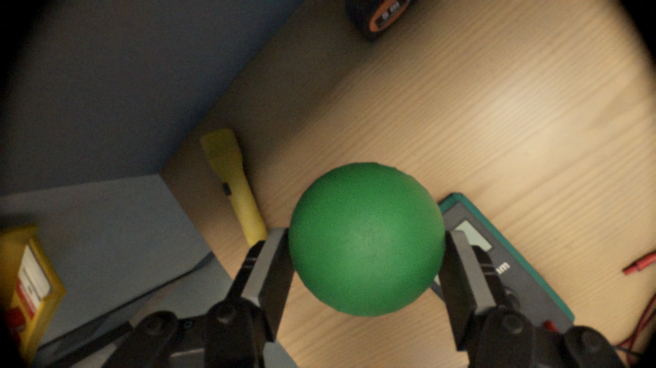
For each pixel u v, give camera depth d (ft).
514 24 0.927
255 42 1.180
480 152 1.034
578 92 0.898
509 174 1.014
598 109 0.884
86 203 1.486
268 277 0.302
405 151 1.118
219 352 0.228
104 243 2.026
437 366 1.214
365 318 1.286
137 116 1.086
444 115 1.053
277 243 0.349
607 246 0.936
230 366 0.217
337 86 1.162
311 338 1.397
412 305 1.207
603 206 0.924
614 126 0.875
